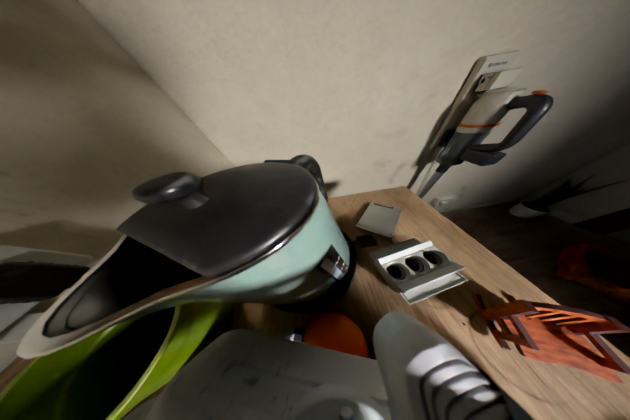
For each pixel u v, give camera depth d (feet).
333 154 1.784
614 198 2.560
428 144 1.832
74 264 0.454
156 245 0.175
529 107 1.014
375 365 0.308
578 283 2.271
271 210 0.186
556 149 2.226
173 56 0.941
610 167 2.518
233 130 1.390
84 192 0.588
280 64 1.035
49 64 0.592
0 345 0.382
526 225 3.198
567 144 2.158
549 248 2.746
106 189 0.650
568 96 1.510
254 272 0.172
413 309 0.532
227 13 0.827
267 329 0.549
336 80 1.154
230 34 0.893
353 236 0.842
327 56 1.030
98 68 0.744
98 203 0.616
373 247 0.764
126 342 0.447
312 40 0.955
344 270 0.512
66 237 0.520
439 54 1.095
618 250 2.551
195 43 0.906
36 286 0.352
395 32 0.970
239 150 1.580
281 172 0.281
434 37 1.013
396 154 1.911
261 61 1.010
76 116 0.624
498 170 2.524
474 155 1.412
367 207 1.030
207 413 0.182
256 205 0.196
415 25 0.954
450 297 0.544
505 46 1.102
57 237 0.503
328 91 1.212
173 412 0.181
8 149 0.463
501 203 3.788
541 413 0.341
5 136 0.465
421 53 1.077
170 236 0.176
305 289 0.325
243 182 0.256
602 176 2.611
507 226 3.247
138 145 0.822
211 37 0.894
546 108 0.964
